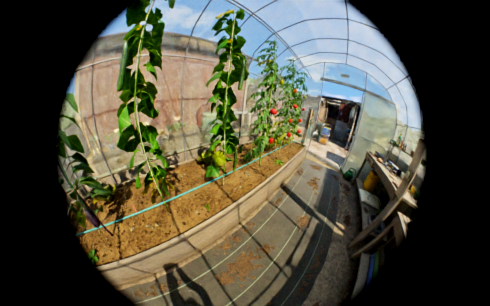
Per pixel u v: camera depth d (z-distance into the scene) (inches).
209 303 12.17
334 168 89.12
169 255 18.86
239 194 38.46
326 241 30.65
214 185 41.35
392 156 36.95
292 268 23.48
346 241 27.40
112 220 16.25
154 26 8.79
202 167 50.82
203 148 62.52
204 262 24.99
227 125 35.78
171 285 14.28
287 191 60.65
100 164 38.69
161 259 16.98
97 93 30.51
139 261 11.70
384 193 36.20
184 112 97.57
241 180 45.48
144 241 16.64
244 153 68.19
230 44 23.36
